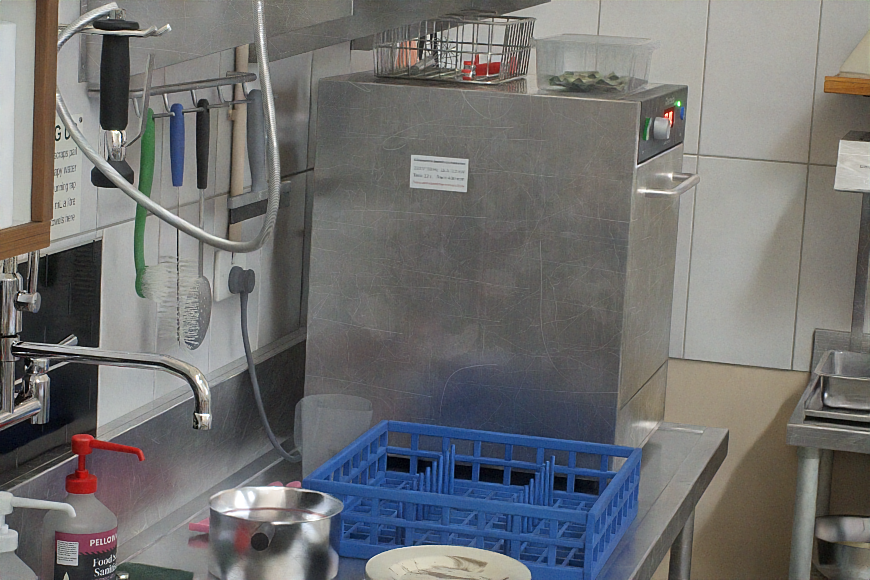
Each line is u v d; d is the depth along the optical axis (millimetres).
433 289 3294
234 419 3246
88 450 2483
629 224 3199
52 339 2689
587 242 3220
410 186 3281
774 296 4250
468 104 3239
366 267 3318
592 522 2783
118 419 2898
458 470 3377
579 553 2910
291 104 3491
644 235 3322
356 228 3314
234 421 3247
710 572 4370
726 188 4245
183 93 3034
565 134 3206
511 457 3207
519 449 3294
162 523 2970
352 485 2859
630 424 3370
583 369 3249
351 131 3294
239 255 3291
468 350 3293
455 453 3322
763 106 4204
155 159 2957
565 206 3221
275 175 2285
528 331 3264
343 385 3355
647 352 3461
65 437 2754
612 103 3181
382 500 3128
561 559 2881
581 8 4272
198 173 2947
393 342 3324
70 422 2765
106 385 2867
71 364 2751
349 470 3065
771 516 4320
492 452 3306
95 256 2793
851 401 3868
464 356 3296
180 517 3005
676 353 4318
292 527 2706
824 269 4217
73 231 2715
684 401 4335
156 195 2973
